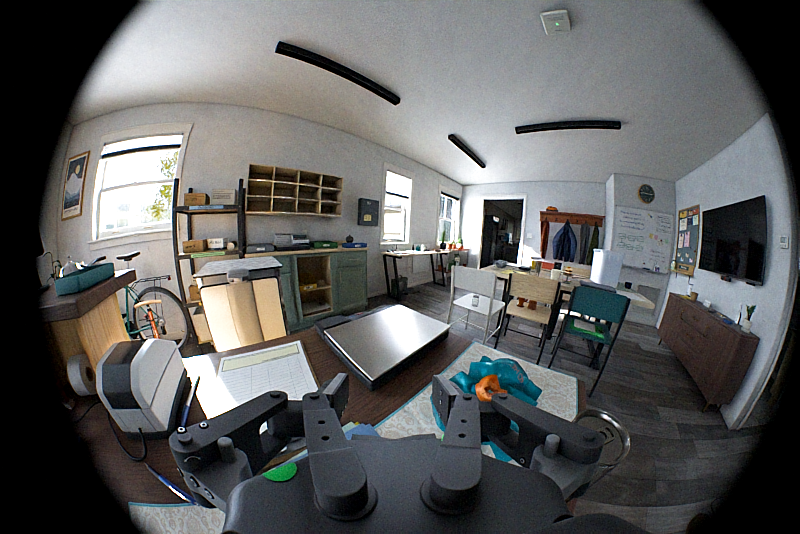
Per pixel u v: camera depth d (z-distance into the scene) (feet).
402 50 2.618
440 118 5.558
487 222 16.085
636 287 5.846
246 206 3.814
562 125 4.207
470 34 2.023
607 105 2.554
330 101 4.332
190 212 2.870
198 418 0.354
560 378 1.015
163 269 2.337
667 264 4.455
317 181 5.703
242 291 1.760
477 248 14.258
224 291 1.588
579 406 0.734
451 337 1.667
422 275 12.243
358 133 6.683
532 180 10.640
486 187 13.151
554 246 9.913
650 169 4.030
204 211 3.228
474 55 2.610
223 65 1.342
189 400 0.393
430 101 4.620
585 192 8.511
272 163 4.693
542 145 6.103
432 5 1.394
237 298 1.707
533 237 11.273
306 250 4.989
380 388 1.000
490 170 10.273
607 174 6.465
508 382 0.952
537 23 1.290
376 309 1.930
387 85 3.881
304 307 5.917
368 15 1.564
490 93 3.879
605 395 2.600
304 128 5.155
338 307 6.280
